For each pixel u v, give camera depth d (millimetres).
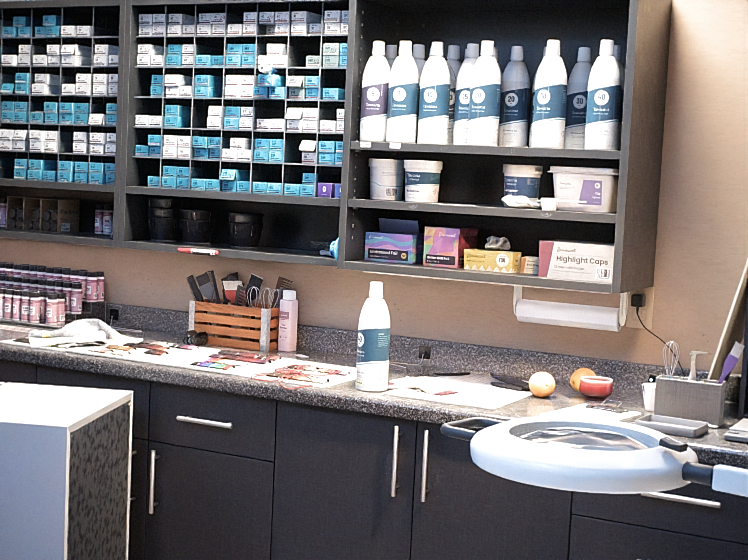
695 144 3282
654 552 2777
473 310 3596
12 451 2867
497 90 3250
